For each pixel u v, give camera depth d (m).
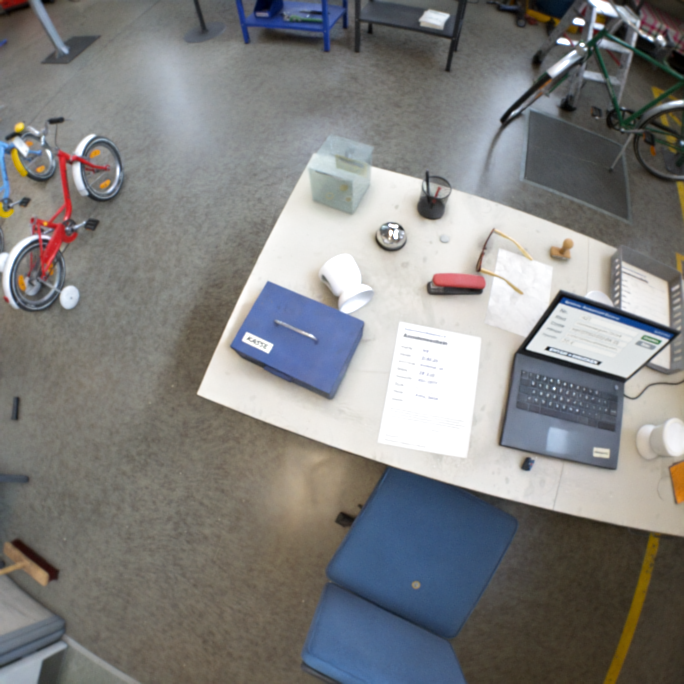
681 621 1.211
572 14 1.917
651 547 1.369
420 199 1.019
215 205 2.006
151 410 1.627
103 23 3.017
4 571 1.119
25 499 1.454
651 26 2.324
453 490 1.093
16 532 1.391
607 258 1.020
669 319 0.947
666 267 0.949
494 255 1.017
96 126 2.319
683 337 0.868
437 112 2.262
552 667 1.208
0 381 1.661
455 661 0.781
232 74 2.445
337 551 1.041
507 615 1.314
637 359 0.790
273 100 2.313
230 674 1.229
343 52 2.518
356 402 0.885
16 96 2.632
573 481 0.810
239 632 1.302
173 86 2.430
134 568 1.379
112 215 2.009
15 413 1.578
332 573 1.014
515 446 0.828
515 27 2.761
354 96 2.315
